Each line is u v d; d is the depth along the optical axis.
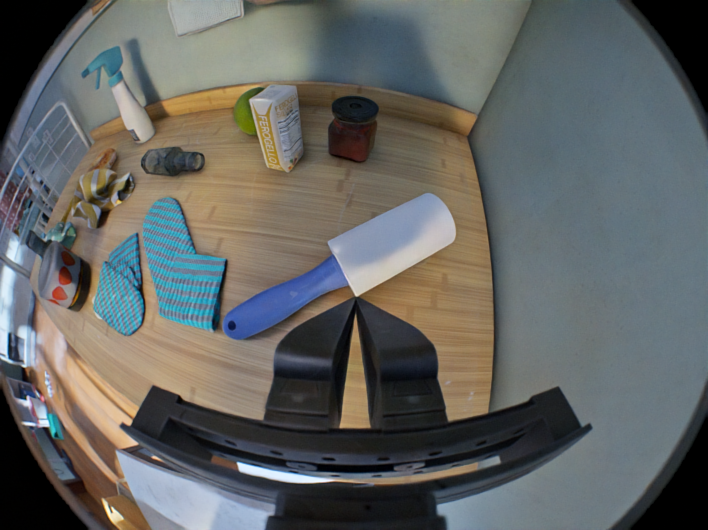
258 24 0.187
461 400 0.185
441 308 0.219
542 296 0.160
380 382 0.067
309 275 0.185
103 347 0.152
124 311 0.171
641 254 0.063
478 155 0.309
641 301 0.060
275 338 0.194
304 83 0.286
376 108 0.226
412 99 0.294
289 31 0.207
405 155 0.295
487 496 0.123
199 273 0.198
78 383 0.563
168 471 0.163
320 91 0.299
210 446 0.057
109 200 0.211
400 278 0.226
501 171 0.245
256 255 0.221
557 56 0.101
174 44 0.174
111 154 0.245
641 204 0.061
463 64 0.229
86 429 0.431
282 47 0.233
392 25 0.194
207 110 0.319
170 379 0.162
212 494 0.162
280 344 0.071
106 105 0.224
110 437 0.511
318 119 0.312
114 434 0.537
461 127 0.322
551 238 0.156
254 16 0.172
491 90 0.253
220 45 0.208
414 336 0.079
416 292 0.223
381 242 0.173
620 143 0.069
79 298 0.151
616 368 0.068
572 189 0.129
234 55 0.233
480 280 0.234
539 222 0.174
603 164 0.091
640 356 0.051
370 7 0.170
